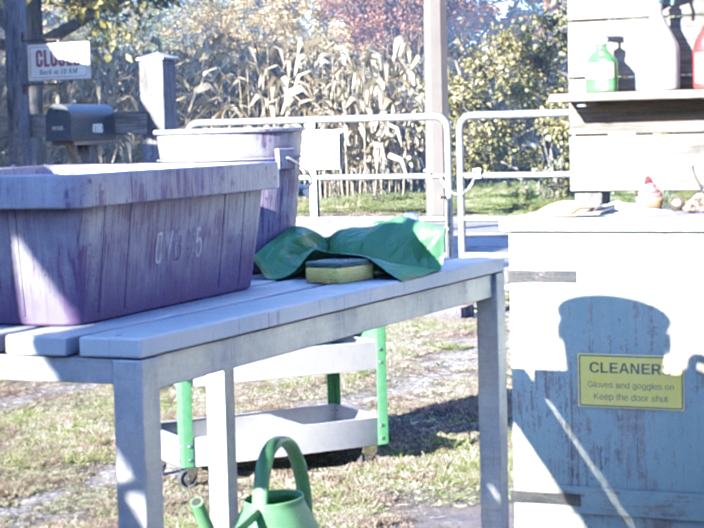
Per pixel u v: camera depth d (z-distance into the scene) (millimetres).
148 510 2044
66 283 2157
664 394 3902
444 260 3123
